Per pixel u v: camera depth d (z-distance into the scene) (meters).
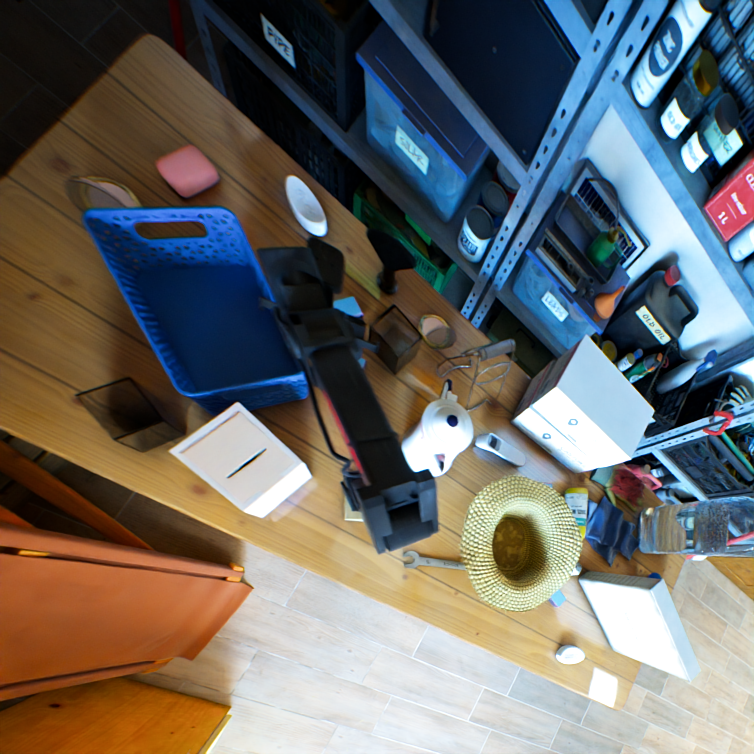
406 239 1.272
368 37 0.865
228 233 0.619
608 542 1.015
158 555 0.886
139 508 1.149
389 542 0.405
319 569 0.715
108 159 0.550
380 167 1.078
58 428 0.544
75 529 1.087
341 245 0.697
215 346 0.616
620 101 0.709
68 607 0.752
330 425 0.708
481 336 0.836
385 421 0.375
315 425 0.696
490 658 1.750
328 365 0.373
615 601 0.904
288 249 0.376
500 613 0.904
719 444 1.492
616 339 1.425
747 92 0.730
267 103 1.064
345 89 0.934
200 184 0.587
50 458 1.002
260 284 0.612
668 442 1.552
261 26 0.891
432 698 1.630
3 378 0.517
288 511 0.685
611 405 0.751
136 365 0.578
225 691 1.281
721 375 1.548
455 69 0.786
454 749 1.695
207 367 0.613
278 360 0.658
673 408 1.525
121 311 0.566
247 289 0.631
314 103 0.994
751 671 2.779
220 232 0.614
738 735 2.754
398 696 1.560
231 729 1.296
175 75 0.577
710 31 0.645
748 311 0.943
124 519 1.135
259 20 0.898
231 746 1.299
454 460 0.825
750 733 2.828
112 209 0.476
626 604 0.869
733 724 2.715
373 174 1.081
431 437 0.616
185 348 0.599
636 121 0.723
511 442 0.888
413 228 1.291
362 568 0.751
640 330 1.341
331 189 1.223
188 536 1.208
